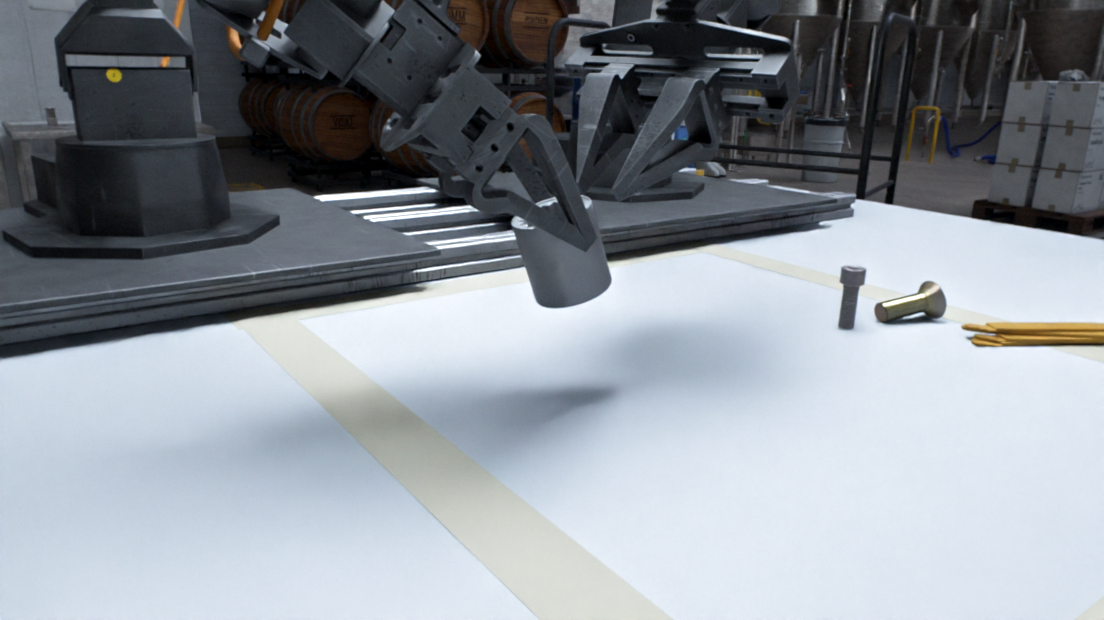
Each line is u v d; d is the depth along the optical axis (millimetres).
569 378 494
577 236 415
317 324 584
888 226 995
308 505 348
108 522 332
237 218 727
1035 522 346
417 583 297
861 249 865
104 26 624
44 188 769
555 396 467
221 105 9725
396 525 334
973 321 622
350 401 453
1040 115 5726
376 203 965
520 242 434
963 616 286
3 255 614
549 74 3034
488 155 371
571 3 6749
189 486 361
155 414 433
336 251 649
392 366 507
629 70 496
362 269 663
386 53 382
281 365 504
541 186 460
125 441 402
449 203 1024
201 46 9432
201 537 323
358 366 506
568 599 290
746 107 477
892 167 2880
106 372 488
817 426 435
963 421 445
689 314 626
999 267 798
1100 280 756
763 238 910
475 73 337
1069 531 340
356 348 537
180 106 680
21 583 293
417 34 384
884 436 425
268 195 905
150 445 398
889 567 313
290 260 618
